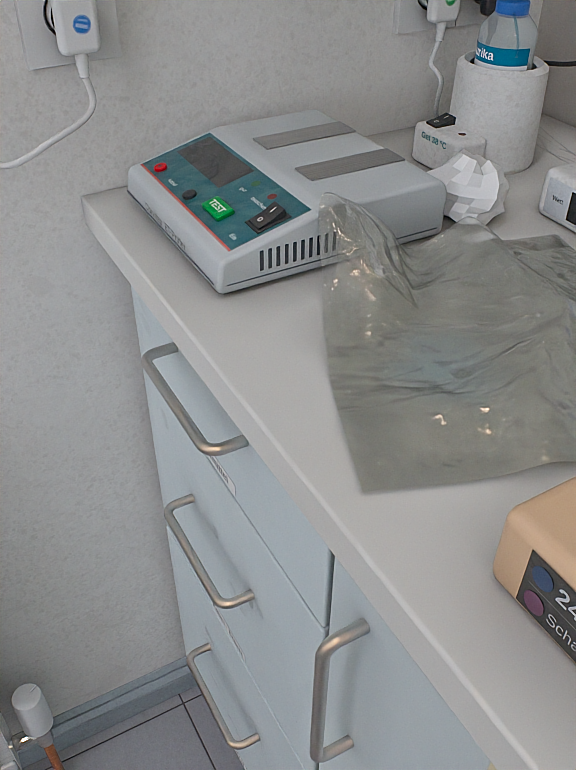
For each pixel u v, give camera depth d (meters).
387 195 0.576
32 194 0.676
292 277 0.581
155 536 1.026
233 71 0.704
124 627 1.107
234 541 0.701
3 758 0.983
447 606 0.349
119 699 1.188
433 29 0.787
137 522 0.992
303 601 0.579
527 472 0.417
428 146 0.734
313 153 0.637
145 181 0.643
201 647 0.973
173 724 1.218
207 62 0.687
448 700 0.337
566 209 0.635
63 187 0.687
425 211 0.604
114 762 1.168
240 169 0.621
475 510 0.395
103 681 1.159
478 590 0.356
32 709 0.976
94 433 0.870
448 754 0.426
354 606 0.485
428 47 0.796
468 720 0.326
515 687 0.317
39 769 1.157
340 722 0.587
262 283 0.574
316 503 0.406
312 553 0.524
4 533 0.888
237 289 0.556
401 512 0.394
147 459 0.936
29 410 0.807
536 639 0.335
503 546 0.341
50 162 0.668
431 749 0.446
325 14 0.717
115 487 0.936
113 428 0.880
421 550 0.375
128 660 1.160
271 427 0.446
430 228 0.618
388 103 0.812
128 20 0.631
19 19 0.582
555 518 0.326
